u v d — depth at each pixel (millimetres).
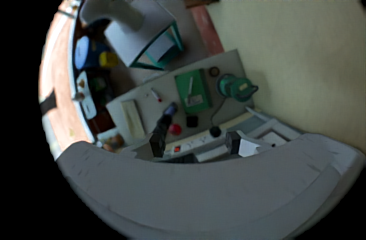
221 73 554
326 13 85
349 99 88
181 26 1256
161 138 82
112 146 449
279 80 346
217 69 528
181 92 517
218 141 392
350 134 72
